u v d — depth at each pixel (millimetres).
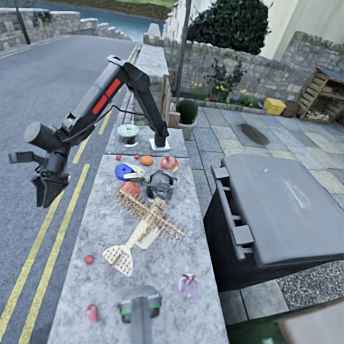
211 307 413
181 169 772
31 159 395
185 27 2785
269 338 367
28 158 391
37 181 446
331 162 3030
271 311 1192
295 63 3795
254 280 837
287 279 1387
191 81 3873
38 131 388
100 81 457
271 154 2830
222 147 2704
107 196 599
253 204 592
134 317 242
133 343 208
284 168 767
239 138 3022
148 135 922
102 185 630
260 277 762
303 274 1438
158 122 713
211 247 928
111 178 662
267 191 628
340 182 2603
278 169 750
